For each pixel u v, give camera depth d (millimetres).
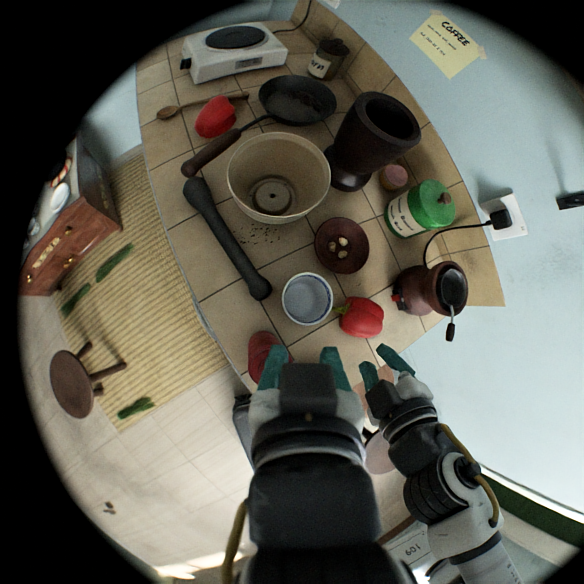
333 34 310
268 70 343
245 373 388
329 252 439
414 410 225
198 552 841
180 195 317
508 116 230
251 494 75
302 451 96
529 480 593
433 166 428
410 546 270
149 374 833
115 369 687
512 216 342
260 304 396
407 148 292
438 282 418
